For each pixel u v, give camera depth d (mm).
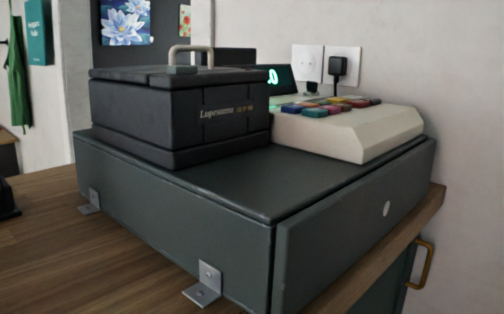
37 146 2479
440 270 670
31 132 2533
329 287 356
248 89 425
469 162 599
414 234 518
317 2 747
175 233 378
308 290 317
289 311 300
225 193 320
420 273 701
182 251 375
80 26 1818
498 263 589
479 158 585
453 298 659
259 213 284
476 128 580
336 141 416
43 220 476
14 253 393
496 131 558
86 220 482
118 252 410
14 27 2270
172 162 367
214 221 326
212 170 378
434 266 677
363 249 398
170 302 330
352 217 352
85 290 340
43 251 402
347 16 707
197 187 335
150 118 378
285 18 813
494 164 569
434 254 674
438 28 591
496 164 567
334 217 321
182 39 5734
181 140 367
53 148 2203
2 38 2744
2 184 478
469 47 562
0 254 389
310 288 319
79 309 313
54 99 2020
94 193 511
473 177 598
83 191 551
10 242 415
